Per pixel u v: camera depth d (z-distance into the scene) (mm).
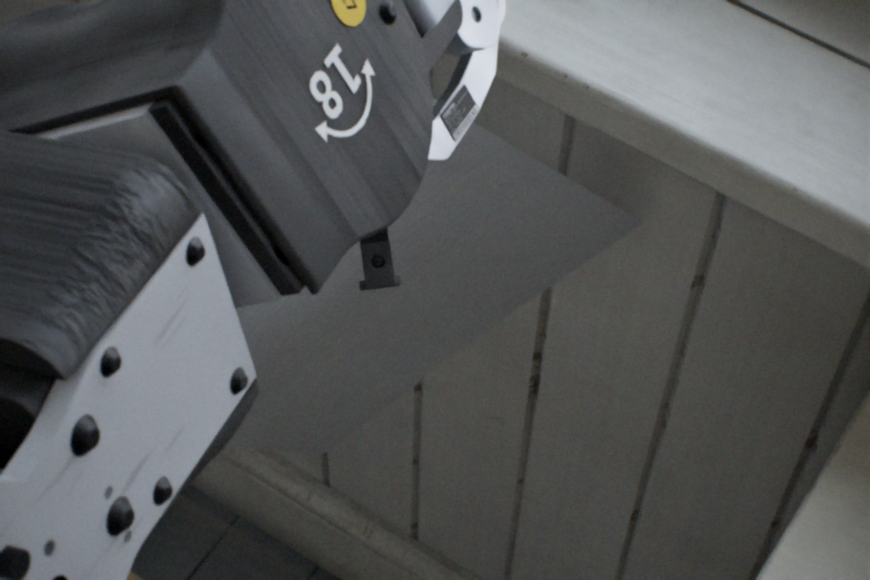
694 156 695
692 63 709
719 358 933
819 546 698
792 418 935
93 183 321
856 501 709
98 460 313
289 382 846
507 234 823
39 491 299
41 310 305
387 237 552
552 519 1196
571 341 1009
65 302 307
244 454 1414
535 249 845
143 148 340
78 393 304
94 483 313
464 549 1323
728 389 950
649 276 914
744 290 875
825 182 678
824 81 706
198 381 339
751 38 717
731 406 961
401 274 816
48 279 309
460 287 849
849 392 887
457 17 404
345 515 1386
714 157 688
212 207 344
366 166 369
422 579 1371
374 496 1349
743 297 880
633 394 1012
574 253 862
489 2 423
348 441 1301
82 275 310
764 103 699
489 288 861
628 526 1139
